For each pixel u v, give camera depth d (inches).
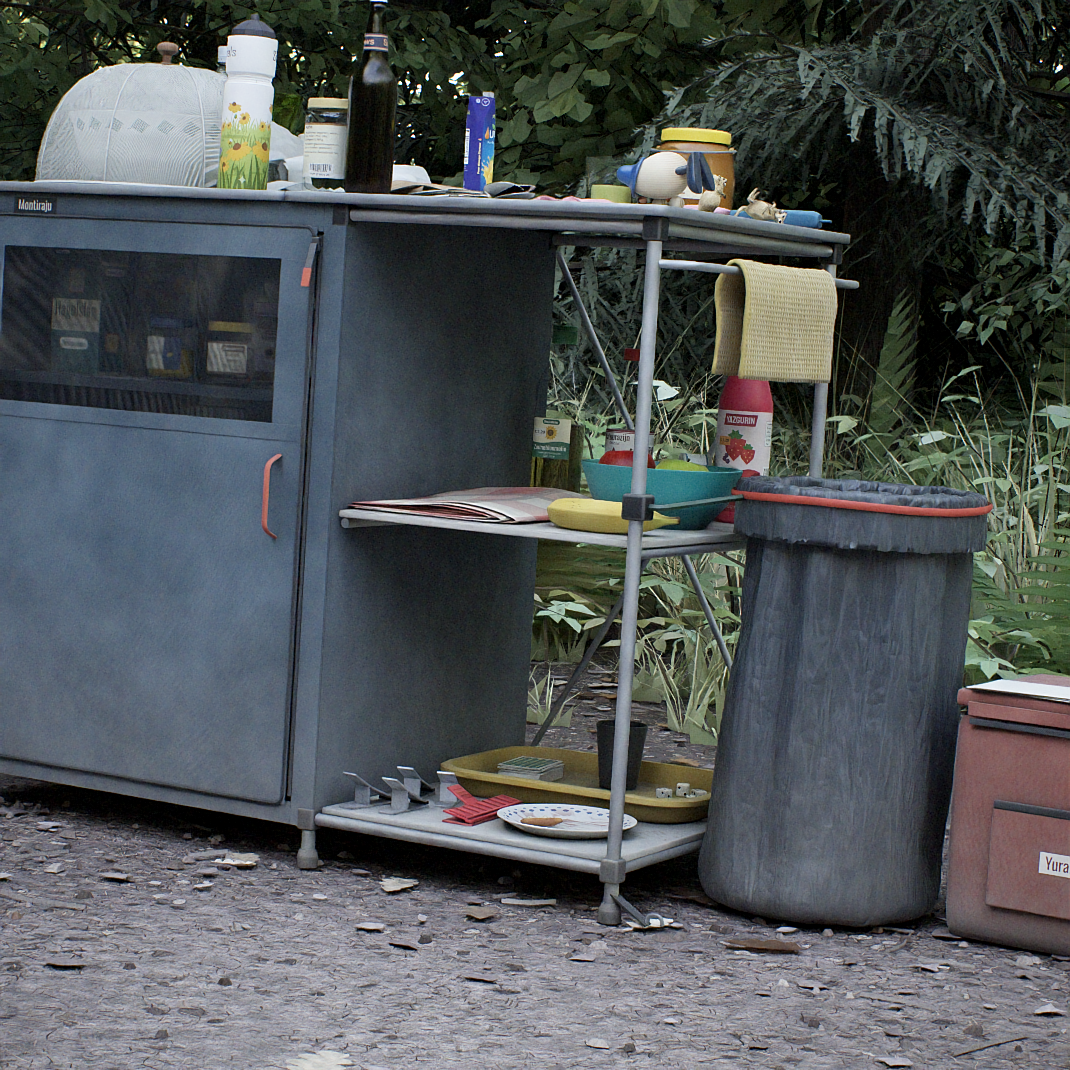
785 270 127.37
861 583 122.42
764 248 130.07
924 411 346.68
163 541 133.17
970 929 122.69
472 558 140.81
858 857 122.53
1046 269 355.68
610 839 121.88
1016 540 199.93
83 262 140.05
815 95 256.01
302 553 129.34
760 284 124.19
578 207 120.88
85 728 136.01
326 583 128.94
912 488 130.55
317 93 544.17
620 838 121.92
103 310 134.50
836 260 136.65
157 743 133.86
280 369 129.43
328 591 129.16
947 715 126.07
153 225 132.84
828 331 131.24
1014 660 195.33
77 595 135.91
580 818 130.32
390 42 338.22
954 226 262.12
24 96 344.07
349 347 128.79
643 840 126.80
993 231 236.85
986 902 121.60
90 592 135.51
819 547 122.00
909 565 121.90
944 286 318.75
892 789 122.46
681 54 349.65
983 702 121.86
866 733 122.48
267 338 129.77
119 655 134.70
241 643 131.02
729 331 125.25
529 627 146.69
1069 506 228.18
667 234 120.01
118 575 134.62
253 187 132.28
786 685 123.26
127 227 133.63
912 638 122.14
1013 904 120.87
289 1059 95.59
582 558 216.31
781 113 248.53
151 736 133.99
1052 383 276.53
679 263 119.57
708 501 122.64
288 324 129.11
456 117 412.59
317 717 129.35
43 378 136.57
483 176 143.93
